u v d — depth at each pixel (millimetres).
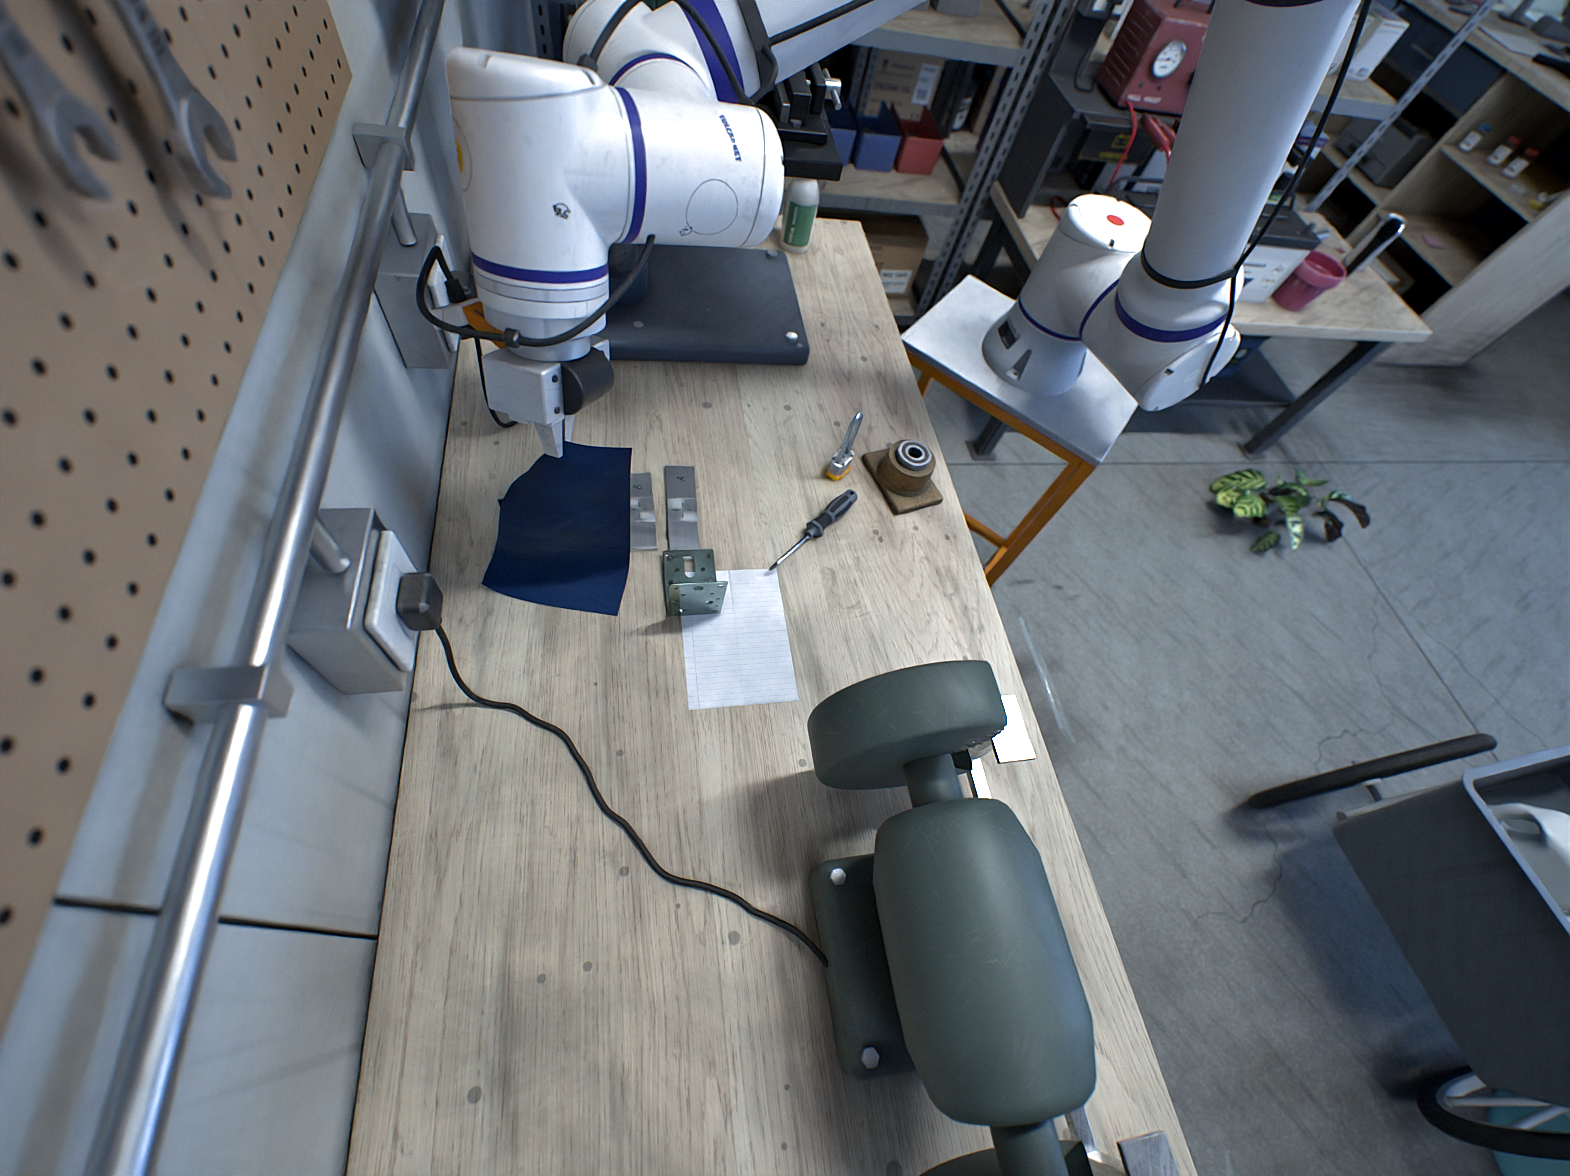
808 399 995
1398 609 2245
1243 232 788
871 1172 538
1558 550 2560
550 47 1604
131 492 280
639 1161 517
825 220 1257
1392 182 3047
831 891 588
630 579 784
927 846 483
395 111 628
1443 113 3183
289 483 405
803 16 537
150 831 314
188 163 295
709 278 1050
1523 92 2603
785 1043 573
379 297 634
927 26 1731
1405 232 2898
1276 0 560
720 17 526
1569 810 1559
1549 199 2613
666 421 924
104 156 248
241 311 367
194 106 295
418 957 561
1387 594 2274
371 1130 501
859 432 977
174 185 316
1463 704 2075
